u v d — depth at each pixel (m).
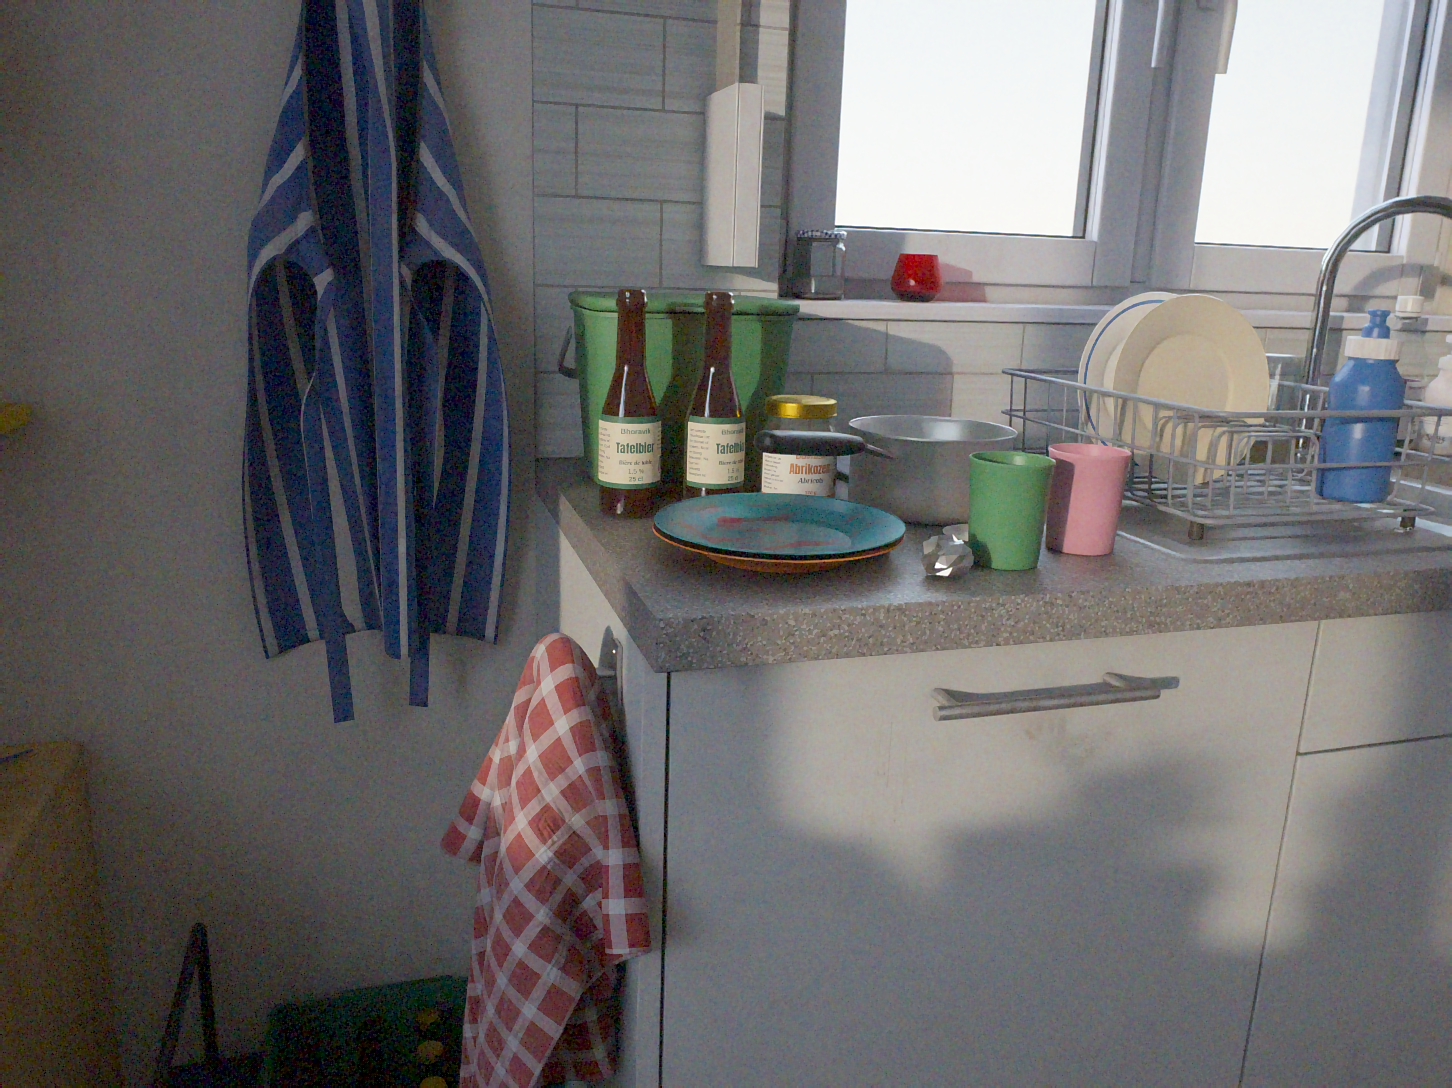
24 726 1.237
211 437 1.222
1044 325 1.492
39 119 1.104
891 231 1.505
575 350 1.317
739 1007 0.906
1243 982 1.075
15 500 1.180
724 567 0.891
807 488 1.061
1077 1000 1.016
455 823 0.941
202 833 1.324
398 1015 1.420
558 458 1.337
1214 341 1.187
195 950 1.257
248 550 1.219
